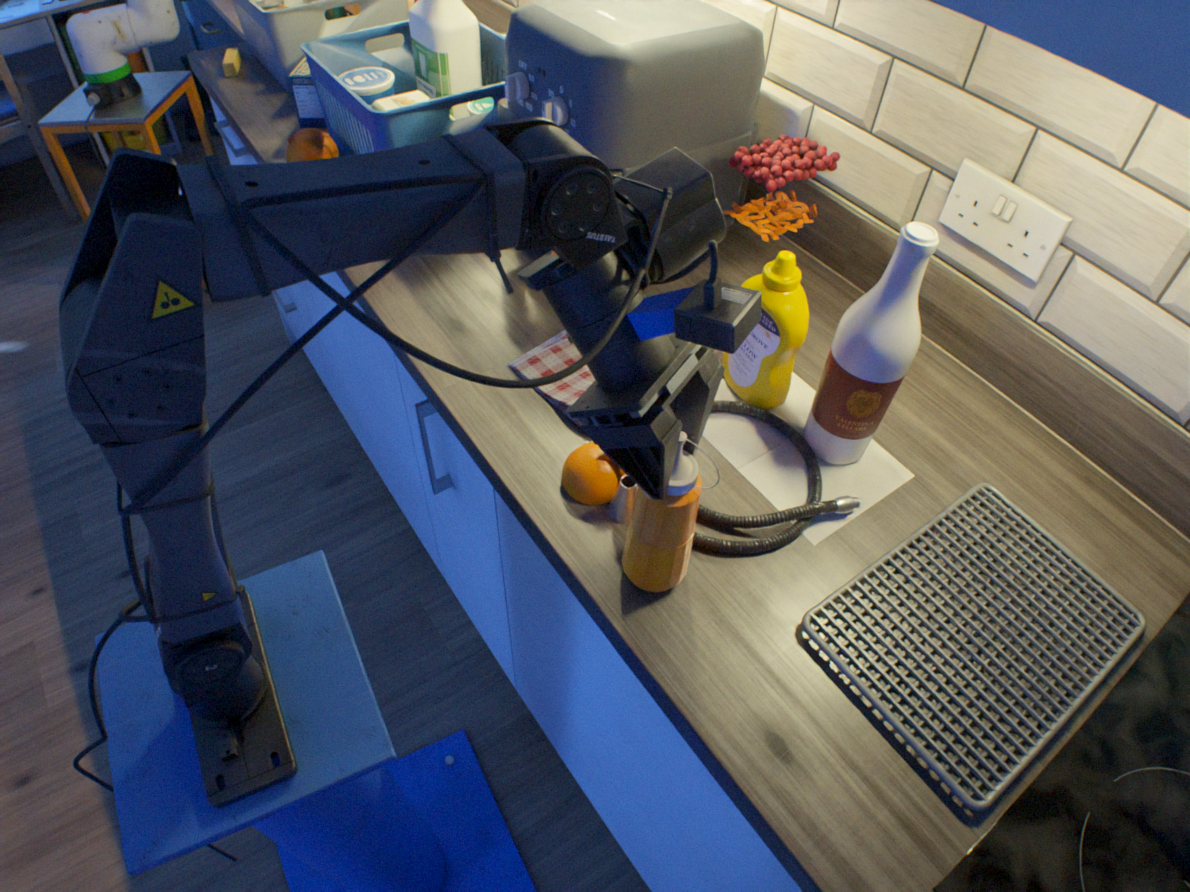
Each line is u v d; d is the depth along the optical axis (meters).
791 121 1.006
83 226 2.645
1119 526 0.768
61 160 1.986
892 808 0.568
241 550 1.739
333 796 0.700
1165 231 0.662
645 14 0.875
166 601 0.451
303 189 0.341
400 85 1.281
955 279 0.886
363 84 1.153
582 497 0.753
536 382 0.376
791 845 0.548
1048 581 0.702
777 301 0.753
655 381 0.493
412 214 0.361
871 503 0.774
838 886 0.529
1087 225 0.727
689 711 0.618
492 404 0.845
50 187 2.842
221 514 1.805
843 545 0.738
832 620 0.664
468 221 0.382
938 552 0.718
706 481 0.785
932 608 0.679
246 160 1.516
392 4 1.373
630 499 0.724
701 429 0.578
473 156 0.377
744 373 0.841
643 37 0.818
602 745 1.000
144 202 0.330
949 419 0.865
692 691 0.630
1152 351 0.723
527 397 0.855
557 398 0.842
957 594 0.687
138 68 2.727
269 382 2.120
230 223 0.313
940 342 0.946
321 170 0.358
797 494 0.778
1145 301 0.712
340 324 1.330
